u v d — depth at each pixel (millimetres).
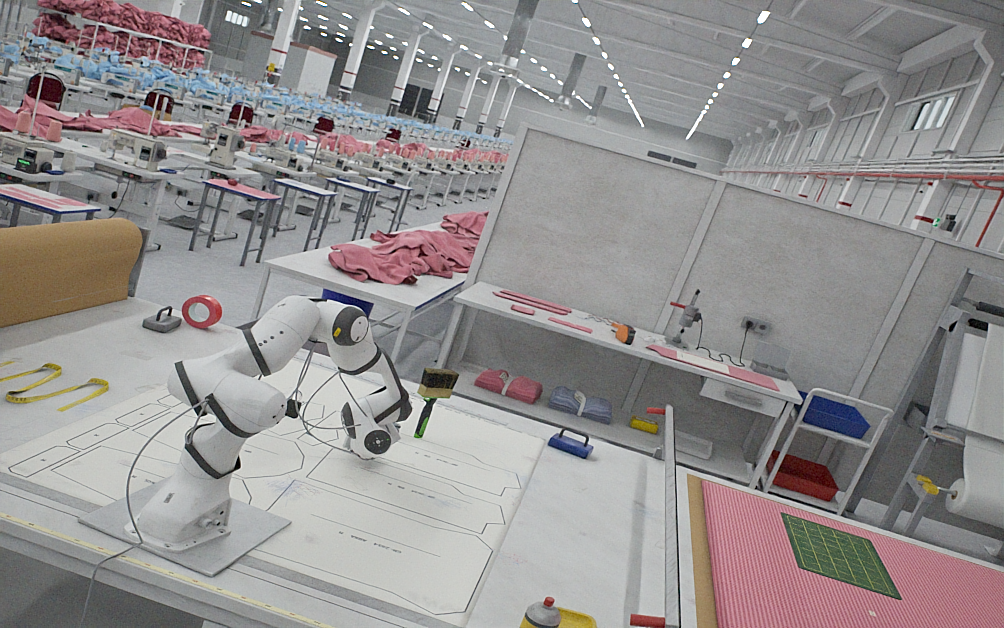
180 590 1781
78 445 2211
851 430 5314
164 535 1862
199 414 1868
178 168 11483
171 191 9106
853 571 2750
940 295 5601
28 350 2711
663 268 5844
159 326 3189
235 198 8950
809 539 2914
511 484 2705
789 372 5857
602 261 5899
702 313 5866
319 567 1964
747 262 5749
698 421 6027
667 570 1902
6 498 1894
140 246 3416
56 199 5580
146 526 1870
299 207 11999
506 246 5983
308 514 2183
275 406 1861
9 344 2716
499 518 2451
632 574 2343
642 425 5642
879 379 5773
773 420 5849
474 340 6162
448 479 2614
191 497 1899
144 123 9466
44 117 7873
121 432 2344
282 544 2015
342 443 2662
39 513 1874
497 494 2605
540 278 5992
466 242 7998
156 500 1892
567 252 5925
